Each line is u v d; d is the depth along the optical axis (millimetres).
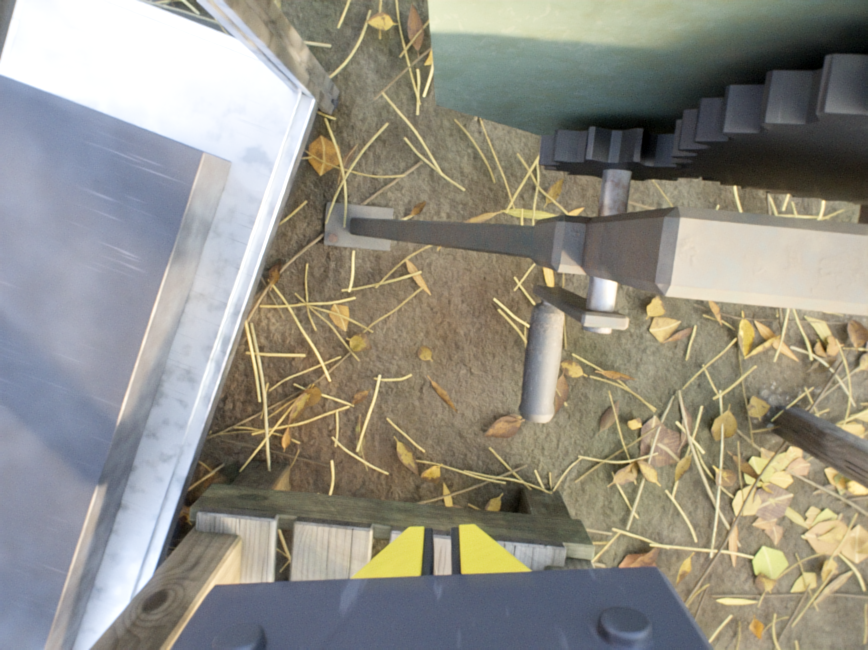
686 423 1053
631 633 72
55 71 873
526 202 1032
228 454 1093
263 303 1059
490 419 1079
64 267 805
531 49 234
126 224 797
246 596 87
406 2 997
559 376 1068
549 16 199
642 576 87
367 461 1091
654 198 1029
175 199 792
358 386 1075
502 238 578
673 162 304
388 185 1029
